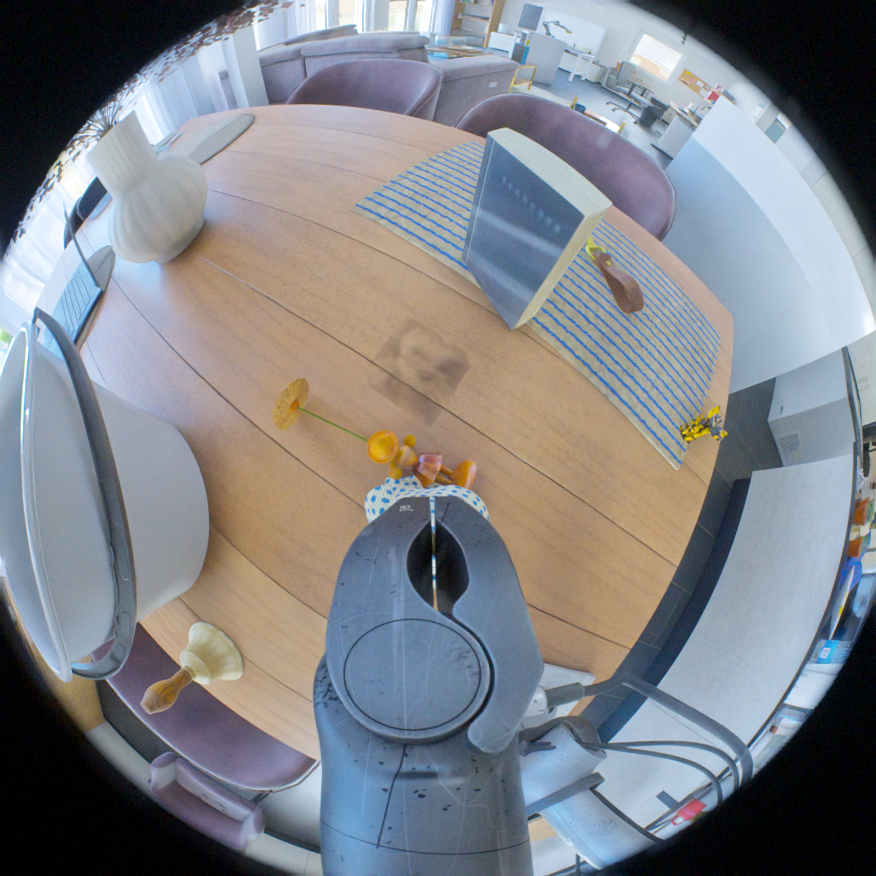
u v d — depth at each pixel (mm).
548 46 1192
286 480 284
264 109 409
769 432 1262
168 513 190
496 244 254
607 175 531
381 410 303
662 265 380
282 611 261
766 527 782
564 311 336
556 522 299
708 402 344
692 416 333
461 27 1956
